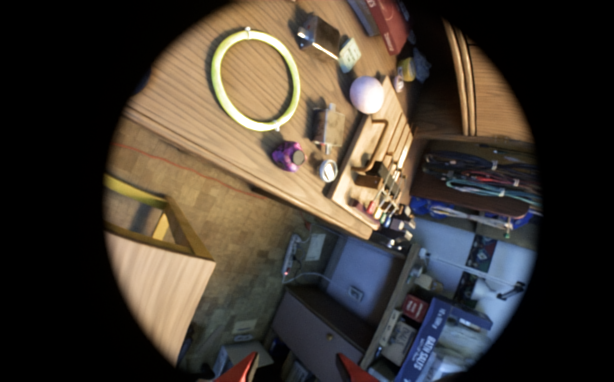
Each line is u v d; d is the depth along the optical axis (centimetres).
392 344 87.0
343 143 37.0
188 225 47.5
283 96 25.8
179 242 39.9
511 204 51.8
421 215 126.3
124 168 58.2
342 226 43.4
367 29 33.9
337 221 41.5
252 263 107.6
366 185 37.1
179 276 29.8
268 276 118.0
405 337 84.9
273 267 119.3
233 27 18.9
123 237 23.2
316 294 138.6
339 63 31.3
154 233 59.8
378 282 131.1
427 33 46.6
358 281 139.8
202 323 92.3
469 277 100.8
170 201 63.2
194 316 88.5
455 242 111.7
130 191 52.2
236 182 91.0
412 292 99.1
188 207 78.0
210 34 17.5
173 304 29.7
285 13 22.5
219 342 101.7
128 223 62.5
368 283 134.9
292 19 23.5
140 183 63.4
